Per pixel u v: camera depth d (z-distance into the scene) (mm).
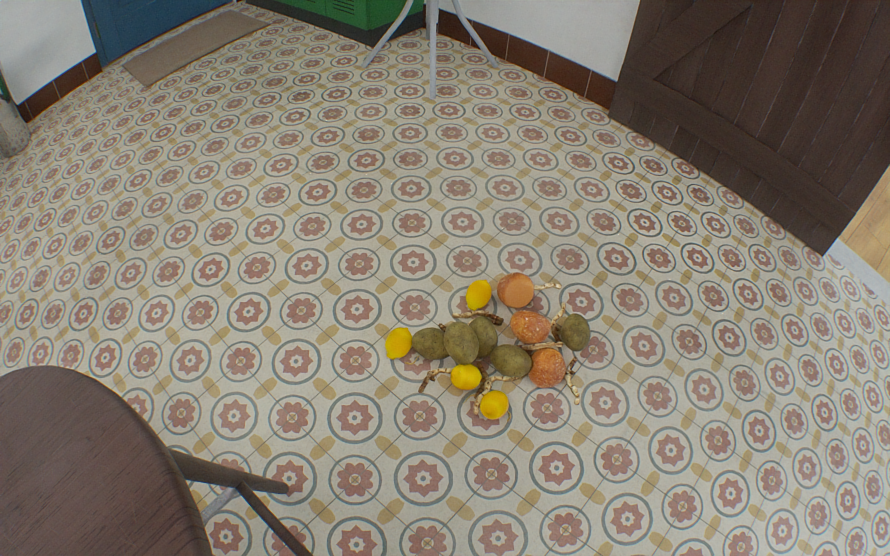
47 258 1217
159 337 1097
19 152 1573
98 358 1039
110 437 247
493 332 1090
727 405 1079
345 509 905
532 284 1201
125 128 1632
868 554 790
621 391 1097
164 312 1142
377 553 855
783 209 1436
